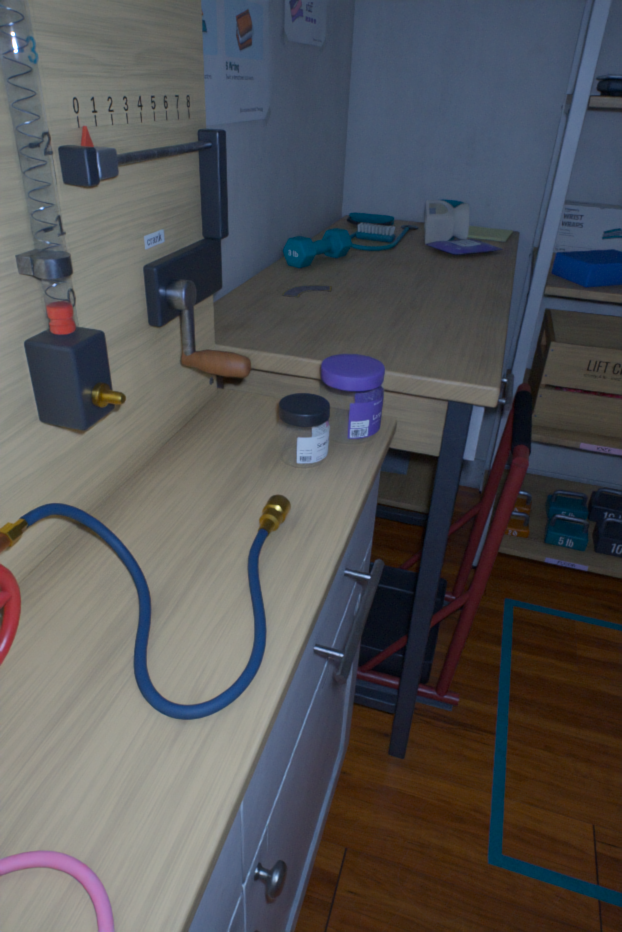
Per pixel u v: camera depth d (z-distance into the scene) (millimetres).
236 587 564
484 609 1688
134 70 574
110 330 615
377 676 1440
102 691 464
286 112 1310
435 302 1151
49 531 582
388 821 1194
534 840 1174
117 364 638
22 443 524
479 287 1248
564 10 1503
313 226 1639
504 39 1565
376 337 982
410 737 1349
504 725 1383
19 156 463
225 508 666
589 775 1290
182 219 709
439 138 1713
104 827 381
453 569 1822
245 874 537
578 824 1203
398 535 1949
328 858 1134
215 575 576
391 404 955
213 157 710
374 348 942
